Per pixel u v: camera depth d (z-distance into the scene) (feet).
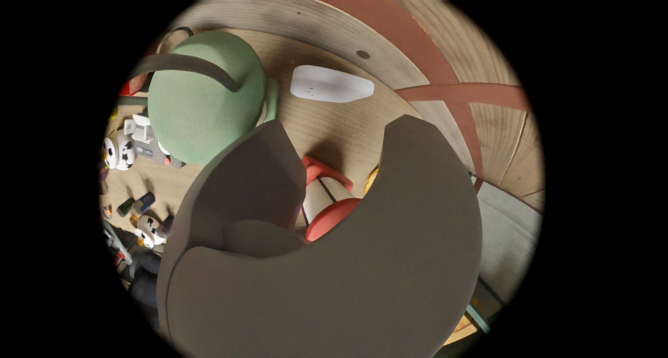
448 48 0.209
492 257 1.171
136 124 0.260
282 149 0.255
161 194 0.558
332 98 0.603
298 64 0.556
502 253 0.972
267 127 0.203
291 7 0.243
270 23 0.343
